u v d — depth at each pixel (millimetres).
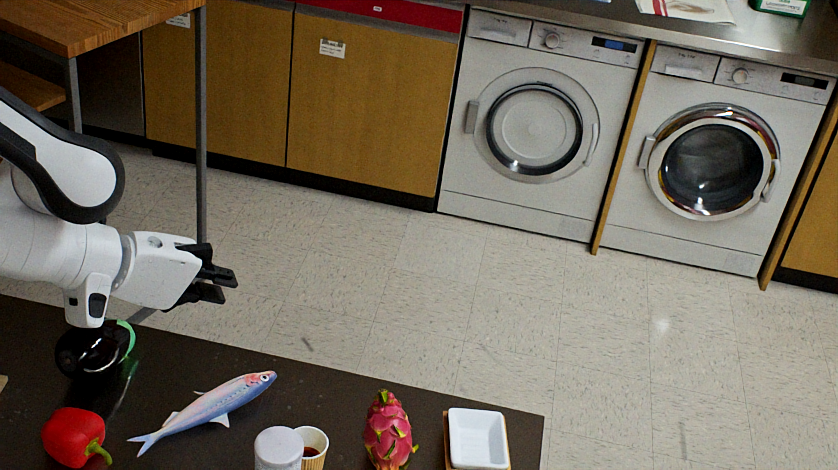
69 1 2490
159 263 1230
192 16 3356
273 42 3353
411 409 1535
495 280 3384
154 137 3664
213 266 1314
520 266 3472
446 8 3169
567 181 3494
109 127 3688
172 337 1603
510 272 3435
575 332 3202
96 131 3818
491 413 1483
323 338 3022
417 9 3189
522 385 2958
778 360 3214
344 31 3280
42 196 1055
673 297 3433
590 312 3301
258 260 3309
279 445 1260
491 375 2978
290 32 3320
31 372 1499
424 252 3470
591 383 3005
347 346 3005
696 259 3575
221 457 1407
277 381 1549
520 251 3550
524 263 3491
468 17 3229
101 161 1070
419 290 3284
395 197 3673
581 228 3593
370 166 3556
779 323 3384
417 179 3549
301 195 3676
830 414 3025
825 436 2940
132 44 3469
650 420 2902
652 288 3462
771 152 3237
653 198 3466
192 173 3707
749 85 3167
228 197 3603
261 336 2994
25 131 1027
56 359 1438
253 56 3397
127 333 1522
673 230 3523
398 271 3357
